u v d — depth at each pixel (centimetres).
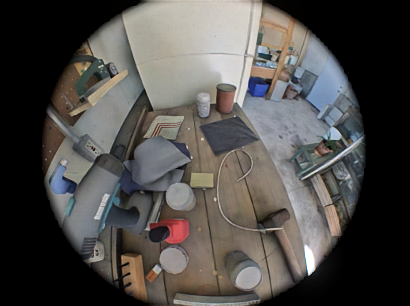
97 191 11.0
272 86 208.8
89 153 24.9
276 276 16.3
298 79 247.3
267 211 28.8
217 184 34.5
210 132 48.9
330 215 67.1
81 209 8.4
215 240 25.1
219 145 44.4
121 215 16.3
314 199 100.3
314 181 96.1
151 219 24.5
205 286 17.1
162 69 46.7
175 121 53.9
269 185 33.7
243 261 14.9
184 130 50.4
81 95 17.7
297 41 174.2
